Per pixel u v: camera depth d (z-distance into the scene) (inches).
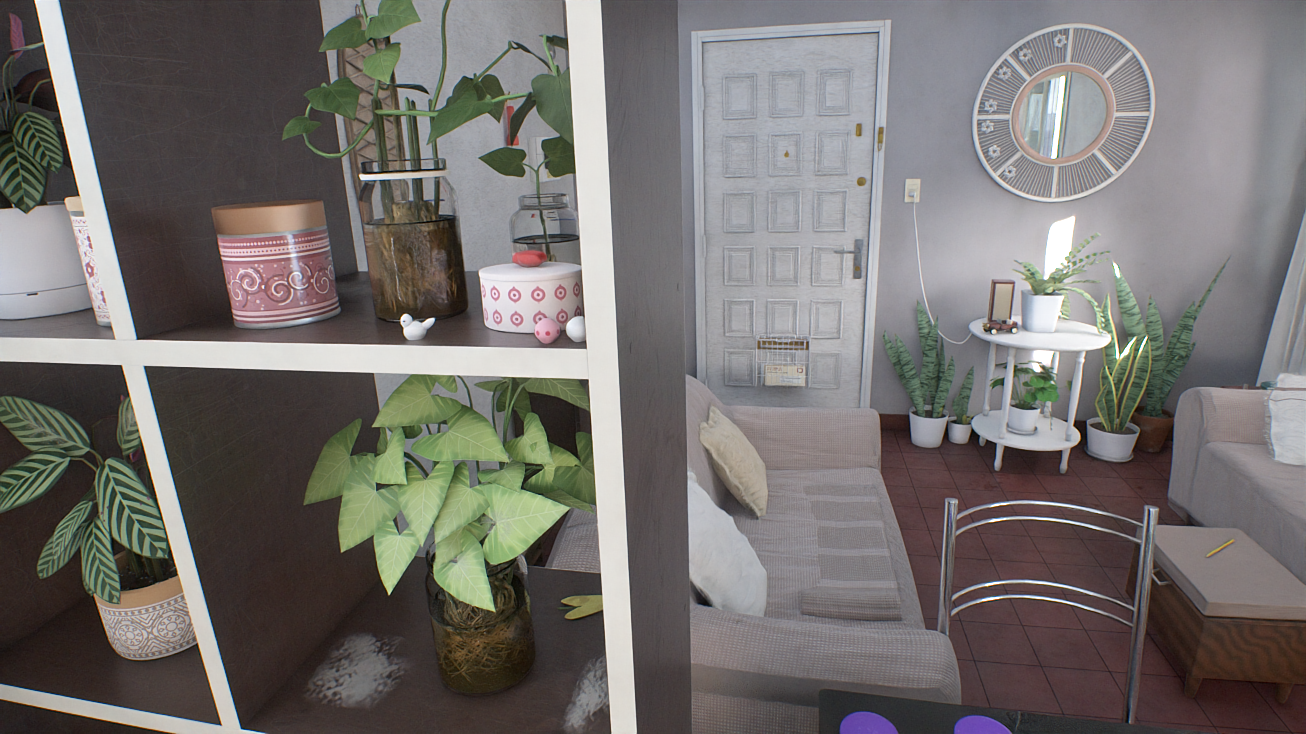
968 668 84.76
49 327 28.17
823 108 139.39
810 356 154.63
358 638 36.64
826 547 80.24
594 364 22.11
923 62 133.44
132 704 32.28
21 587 36.94
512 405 30.83
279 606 33.22
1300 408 97.41
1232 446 99.19
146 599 34.19
